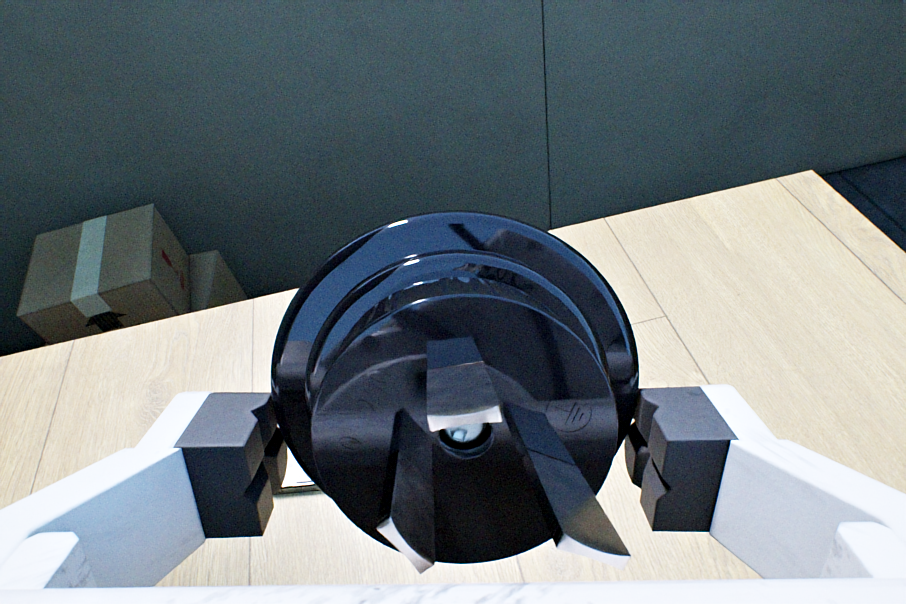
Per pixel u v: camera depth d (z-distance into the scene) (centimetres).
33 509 7.1
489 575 38.6
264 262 157.9
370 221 154.1
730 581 5.2
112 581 7.8
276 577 40.3
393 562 40.0
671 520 9.0
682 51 134.4
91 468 7.8
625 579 37.3
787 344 47.1
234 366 53.4
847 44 140.7
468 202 155.3
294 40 117.6
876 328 46.9
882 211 158.4
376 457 7.1
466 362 7.0
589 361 7.0
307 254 158.5
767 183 59.9
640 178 159.7
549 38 126.7
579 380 7.1
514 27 123.6
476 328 6.9
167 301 119.2
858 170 170.1
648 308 51.4
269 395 9.5
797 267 52.2
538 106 138.2
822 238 54.0
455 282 7.9
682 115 147.2
